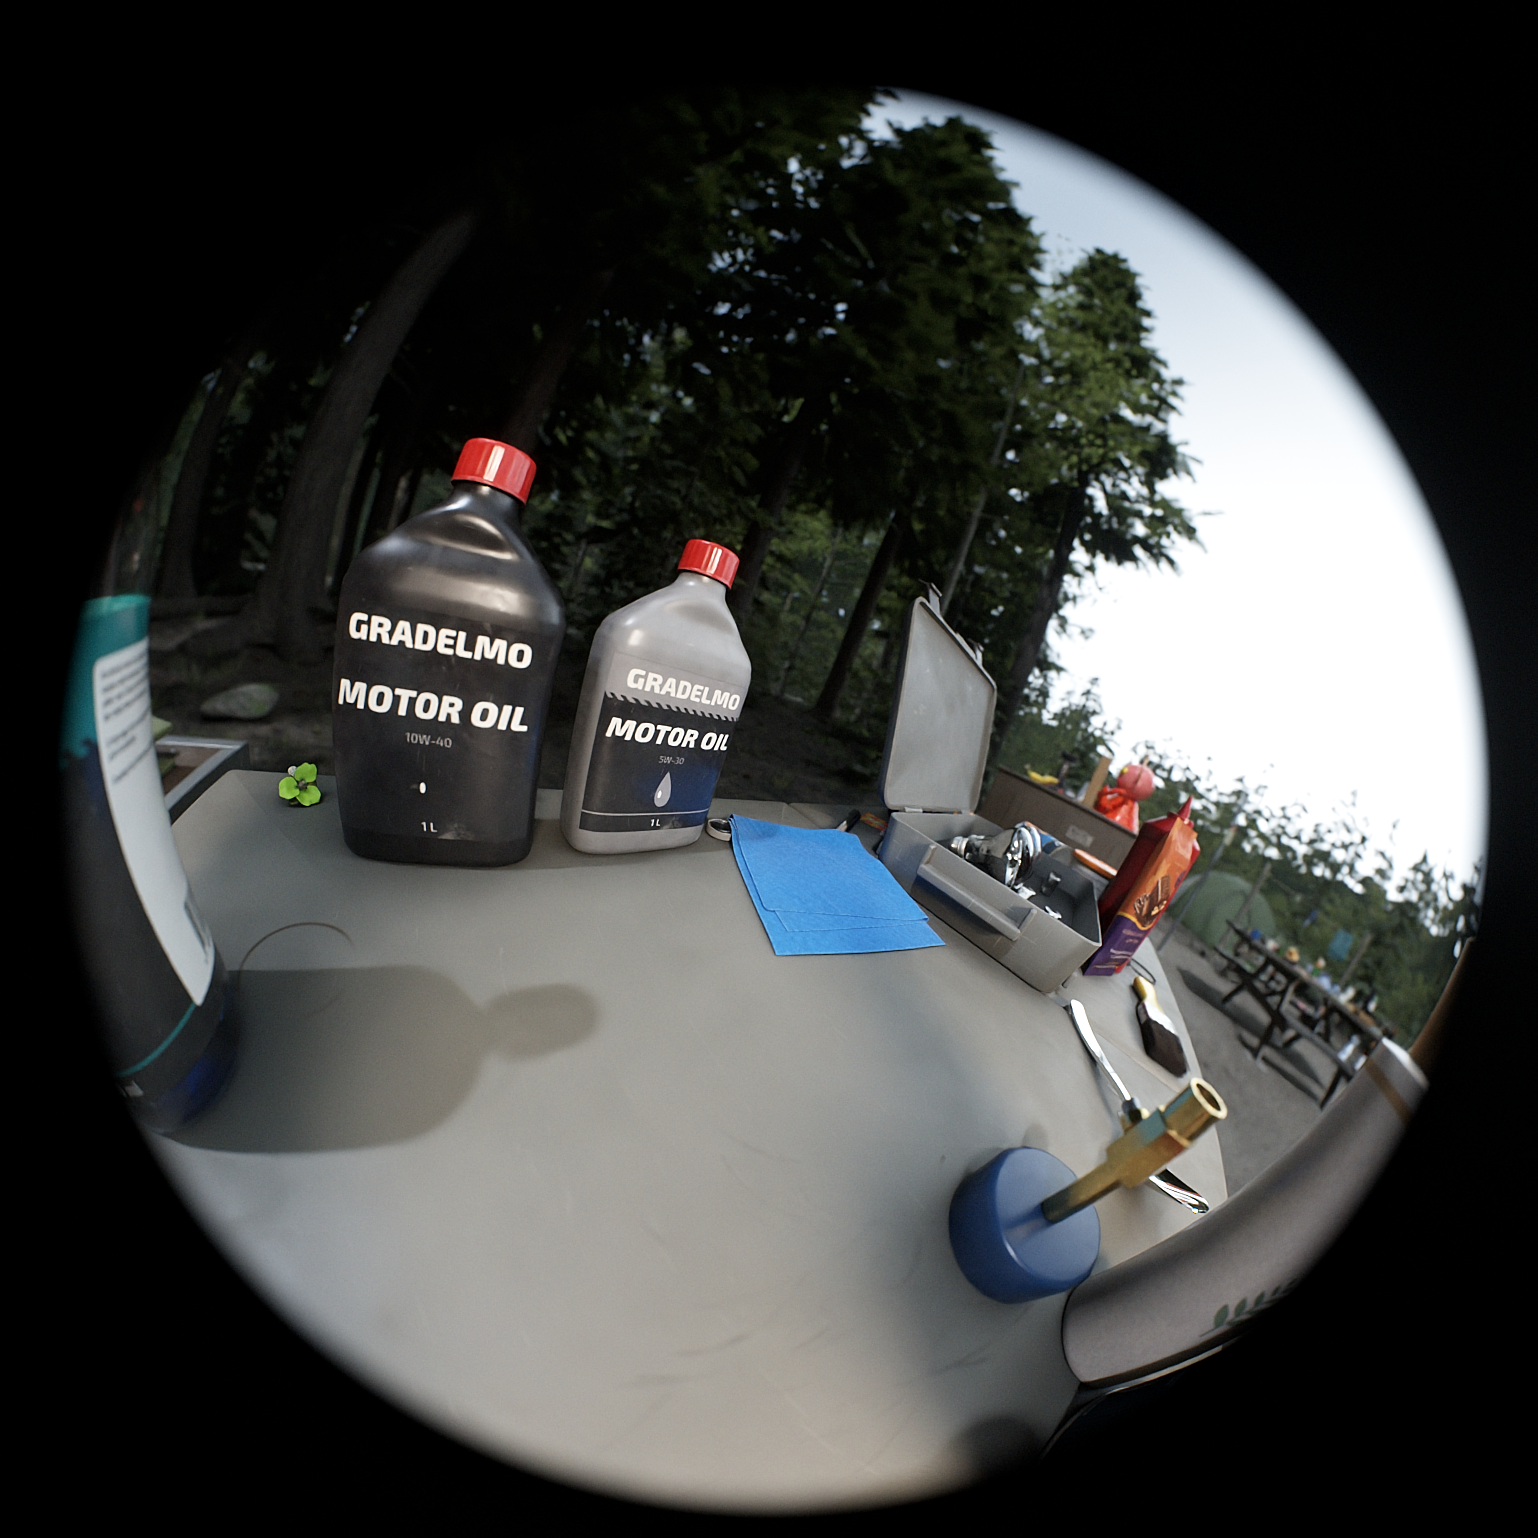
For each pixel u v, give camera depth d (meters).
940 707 0.458
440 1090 0.076
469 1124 0.072
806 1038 0.160
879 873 0.364
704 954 0.193
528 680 0.155
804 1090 0.132
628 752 0.218
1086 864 0.492
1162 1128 0.052
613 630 0.189
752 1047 0.147
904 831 0.357
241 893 0.073
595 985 0.147
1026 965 0.261
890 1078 0.149
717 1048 0.140
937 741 0.470
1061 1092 0.153
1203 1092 0.051
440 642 0.123
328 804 0.150
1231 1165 0.463
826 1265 0.067
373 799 0.129
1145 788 1.204
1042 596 6.874
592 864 0.228
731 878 0.278
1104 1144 0.116
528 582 0.137
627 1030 0.133
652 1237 0.065
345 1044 0.067
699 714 0.241
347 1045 0.068
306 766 0.141
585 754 0.209
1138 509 4.288
